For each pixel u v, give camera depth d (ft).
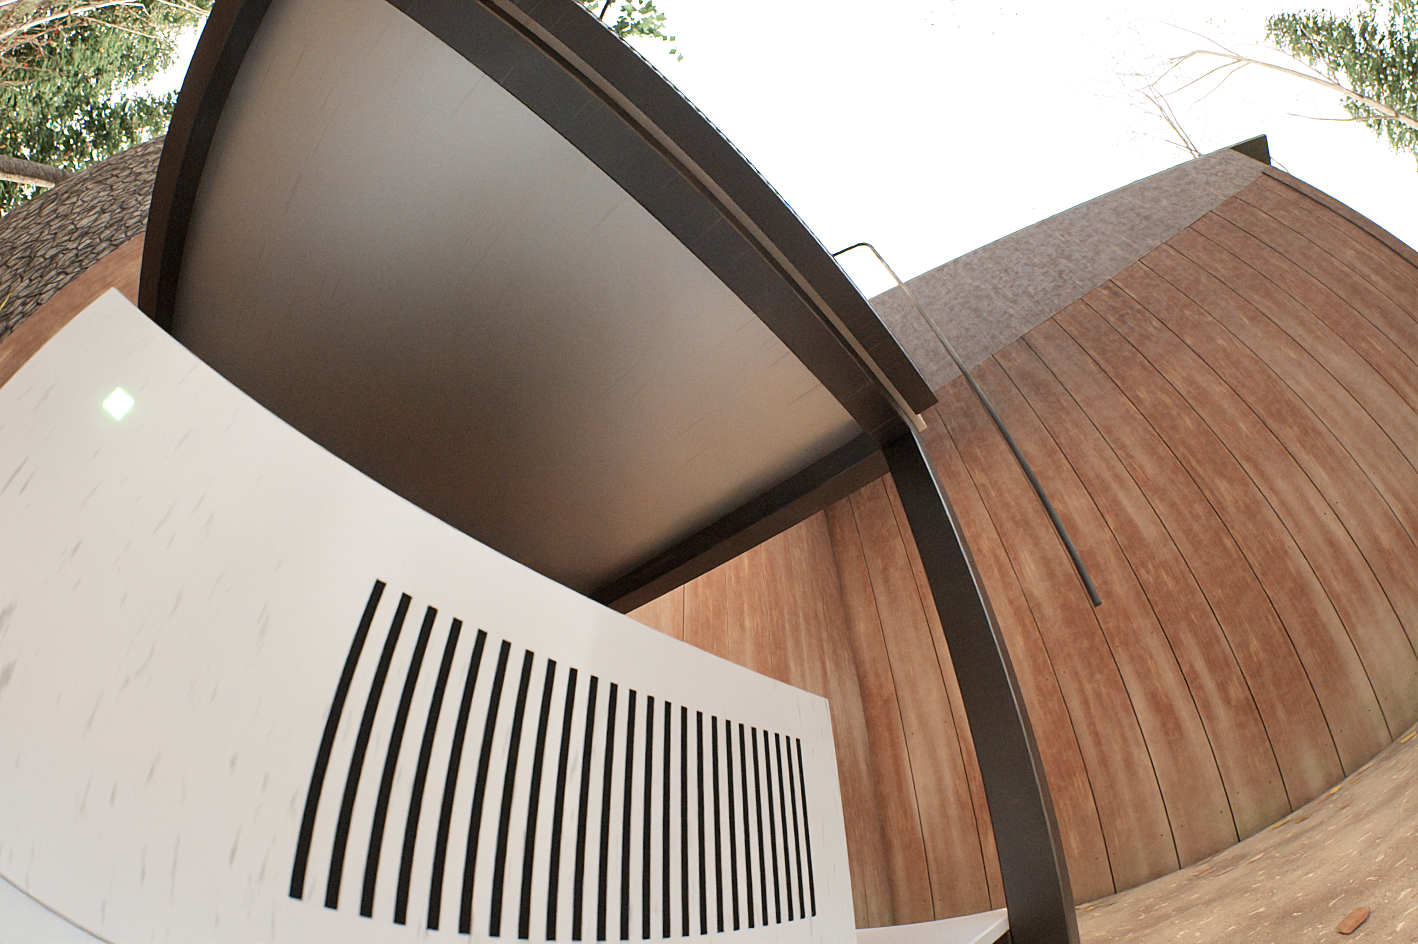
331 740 0.333
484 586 0.567
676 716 0.687
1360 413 2.571
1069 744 3.777
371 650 0.416
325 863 0.261
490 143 1.118
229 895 0.175
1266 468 3.414
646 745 0.616
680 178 1.126
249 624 0.324
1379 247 2.442
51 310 0.979
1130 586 4.147
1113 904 2.268
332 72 0.866
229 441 0.375
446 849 0.353
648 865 0.501
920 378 1.642
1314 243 3.391
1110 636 4.056
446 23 0.774
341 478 0.477
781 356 1.666
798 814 0.749
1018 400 6.394
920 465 1.629
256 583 0.347
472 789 0.415
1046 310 6.744
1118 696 3.680
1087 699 3.898
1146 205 6.010
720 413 1.830
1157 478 4.427
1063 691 4.125
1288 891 0.767
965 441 6.729
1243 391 3.907
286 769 0.285
